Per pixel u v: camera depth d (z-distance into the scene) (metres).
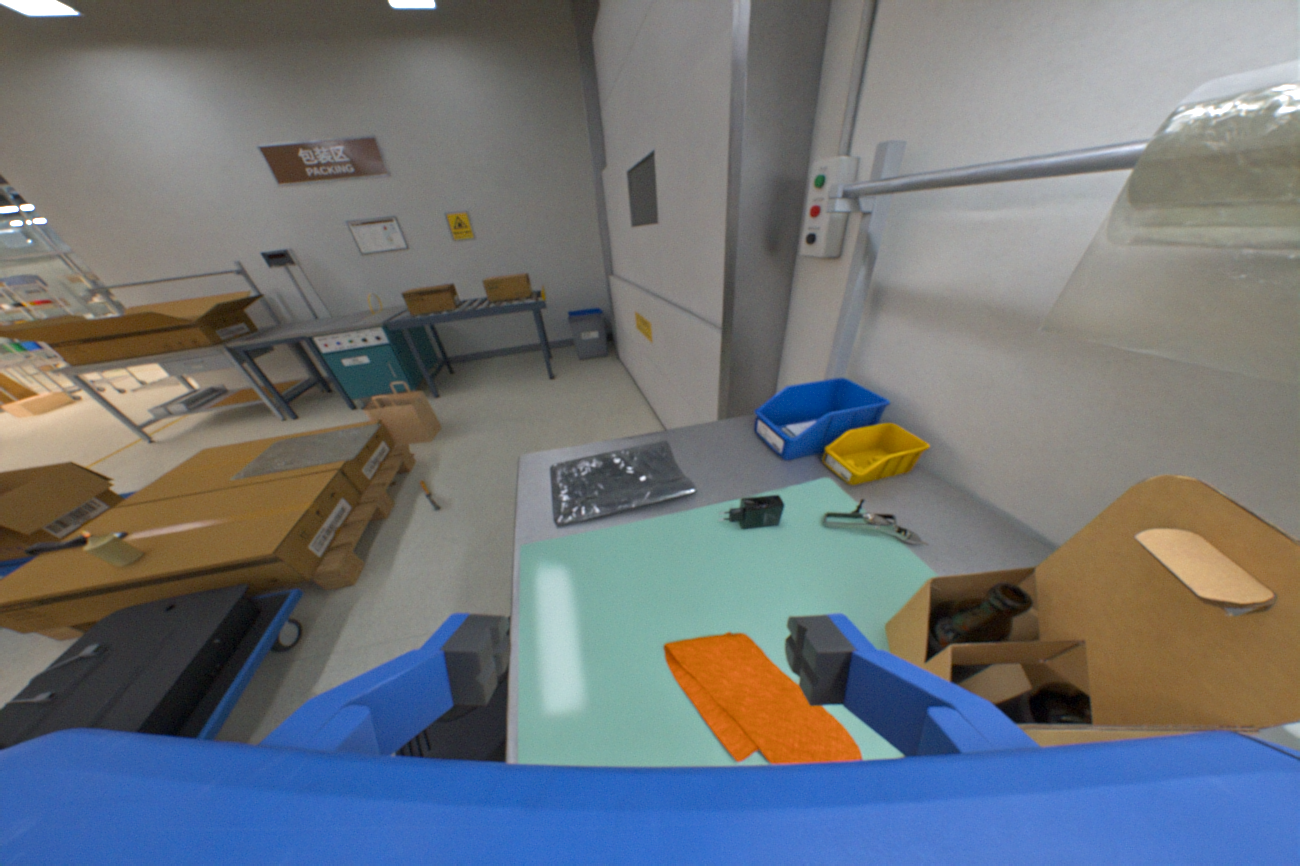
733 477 0.679
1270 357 0.284
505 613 1.216
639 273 2.139
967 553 0.481
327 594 1.300
